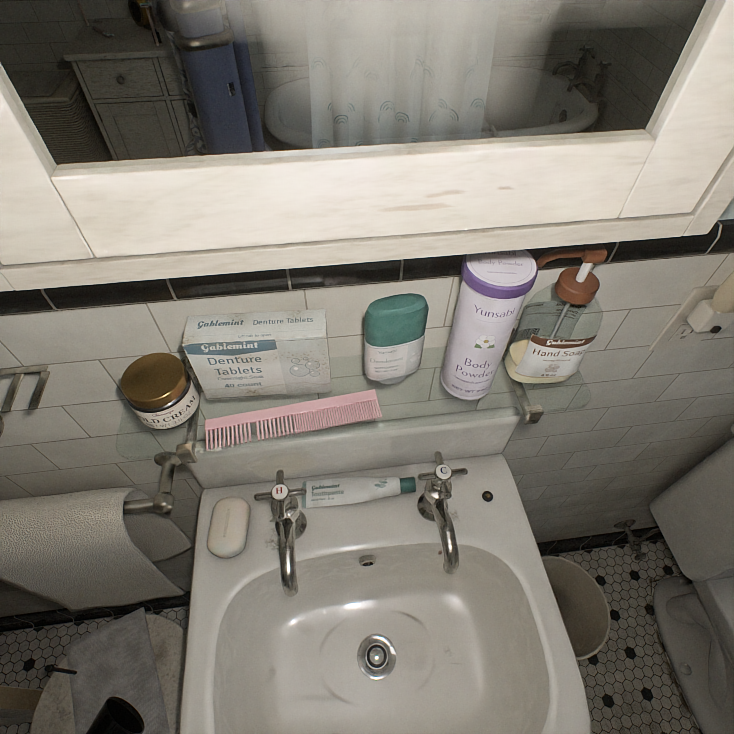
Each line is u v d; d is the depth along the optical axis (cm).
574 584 123.0
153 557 89.7
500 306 38.9
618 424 81.6
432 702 69.5
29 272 26.7
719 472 90.7
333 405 49.2
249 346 43.6
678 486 102.1
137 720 83.8
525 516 72.3
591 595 118.1
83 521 62.8
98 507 63.3
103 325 47.4
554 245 30.3
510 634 70.2
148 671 88.8
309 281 44.6
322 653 73.3
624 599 137.5
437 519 65.6
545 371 48.9
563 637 62.3
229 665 64.8
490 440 73.5
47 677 124.8
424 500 70.7
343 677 71.4
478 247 29.6
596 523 129.5
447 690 70.4
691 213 30.2
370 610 76.9
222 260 27.8
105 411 58.9
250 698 67.5
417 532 70.7
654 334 61.5
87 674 88.4
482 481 75.7
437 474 62.8
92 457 67.1
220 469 69.2
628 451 91.8
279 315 44.9
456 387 49.1
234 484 73.8
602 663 127.7
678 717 120.6
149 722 84.1
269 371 46.9
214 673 60.0
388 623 75.9
